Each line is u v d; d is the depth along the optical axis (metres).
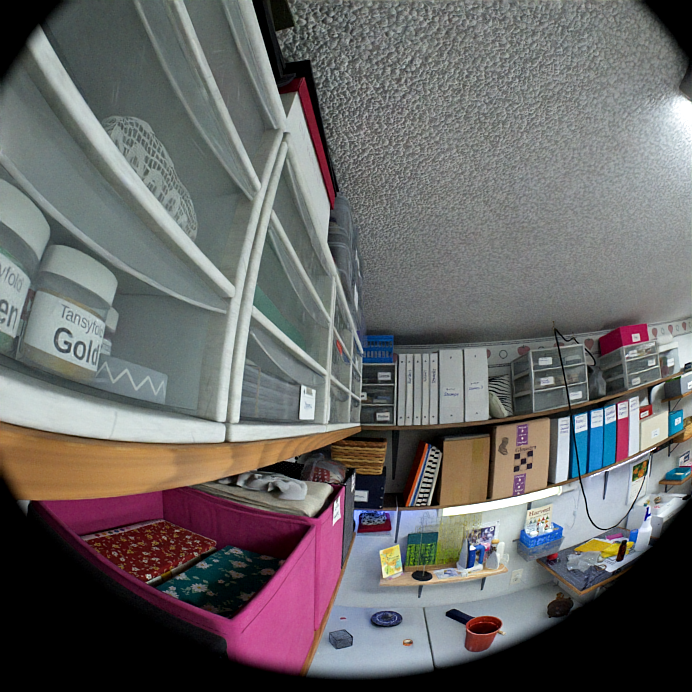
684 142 0.270
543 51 0.256
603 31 0.187
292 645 0.124
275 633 0.110
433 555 0.991
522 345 1.495
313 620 0.214
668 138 0.285
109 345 0.135
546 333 1.419
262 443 0.176
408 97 0.374
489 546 0.954
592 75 0.258
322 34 0.287
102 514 0.192
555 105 0.331
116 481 0.055
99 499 0.199
